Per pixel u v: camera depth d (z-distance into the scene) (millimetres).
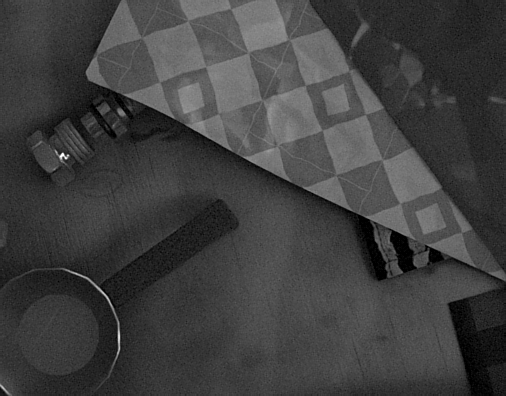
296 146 583
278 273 589
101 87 593
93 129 573
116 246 590
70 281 581
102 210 591
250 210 590
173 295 589
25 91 593
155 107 561
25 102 593
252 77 576
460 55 587
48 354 586
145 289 565
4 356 579
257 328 588
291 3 586
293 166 583
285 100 582
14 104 593
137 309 588
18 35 595
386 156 585
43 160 566
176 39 565
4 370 576
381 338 587
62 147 571
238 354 587
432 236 582
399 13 588
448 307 588
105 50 564
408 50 587
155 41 565
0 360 577
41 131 592
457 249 582
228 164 591
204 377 587
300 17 586
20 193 591
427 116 585
